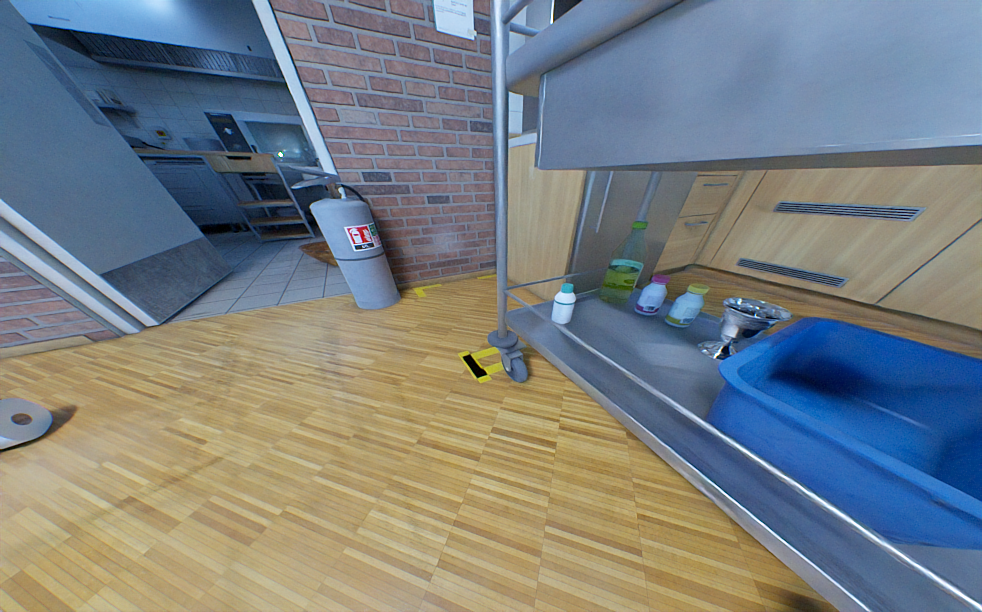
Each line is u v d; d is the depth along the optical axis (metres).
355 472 0.544
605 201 0.875
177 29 2.093
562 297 0.579
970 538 0.193
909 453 0.324
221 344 0.977
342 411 0.688
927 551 0.242
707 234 1.450
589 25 0.228
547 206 1.049
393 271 1.364
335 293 1.412
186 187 2.705
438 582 0.394
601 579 0.396
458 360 0.879
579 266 1.084
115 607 0.373
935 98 0.118
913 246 0.935
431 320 1.132
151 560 0.420
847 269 1.083
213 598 0.381
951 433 0.337
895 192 0.929
